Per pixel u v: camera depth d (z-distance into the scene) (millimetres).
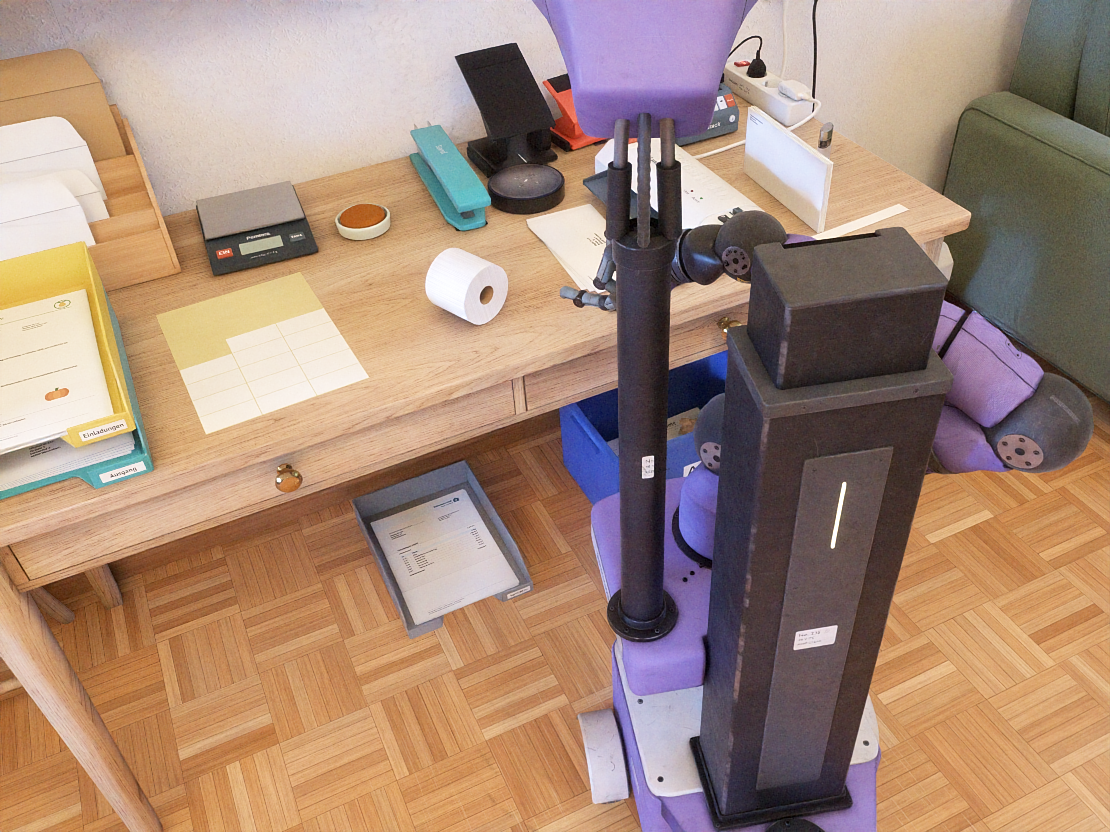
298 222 1547
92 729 1389
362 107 1696
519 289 1424
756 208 1443
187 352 1347
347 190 1673
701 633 1252
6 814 1661
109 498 1149
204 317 1408
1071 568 1937
